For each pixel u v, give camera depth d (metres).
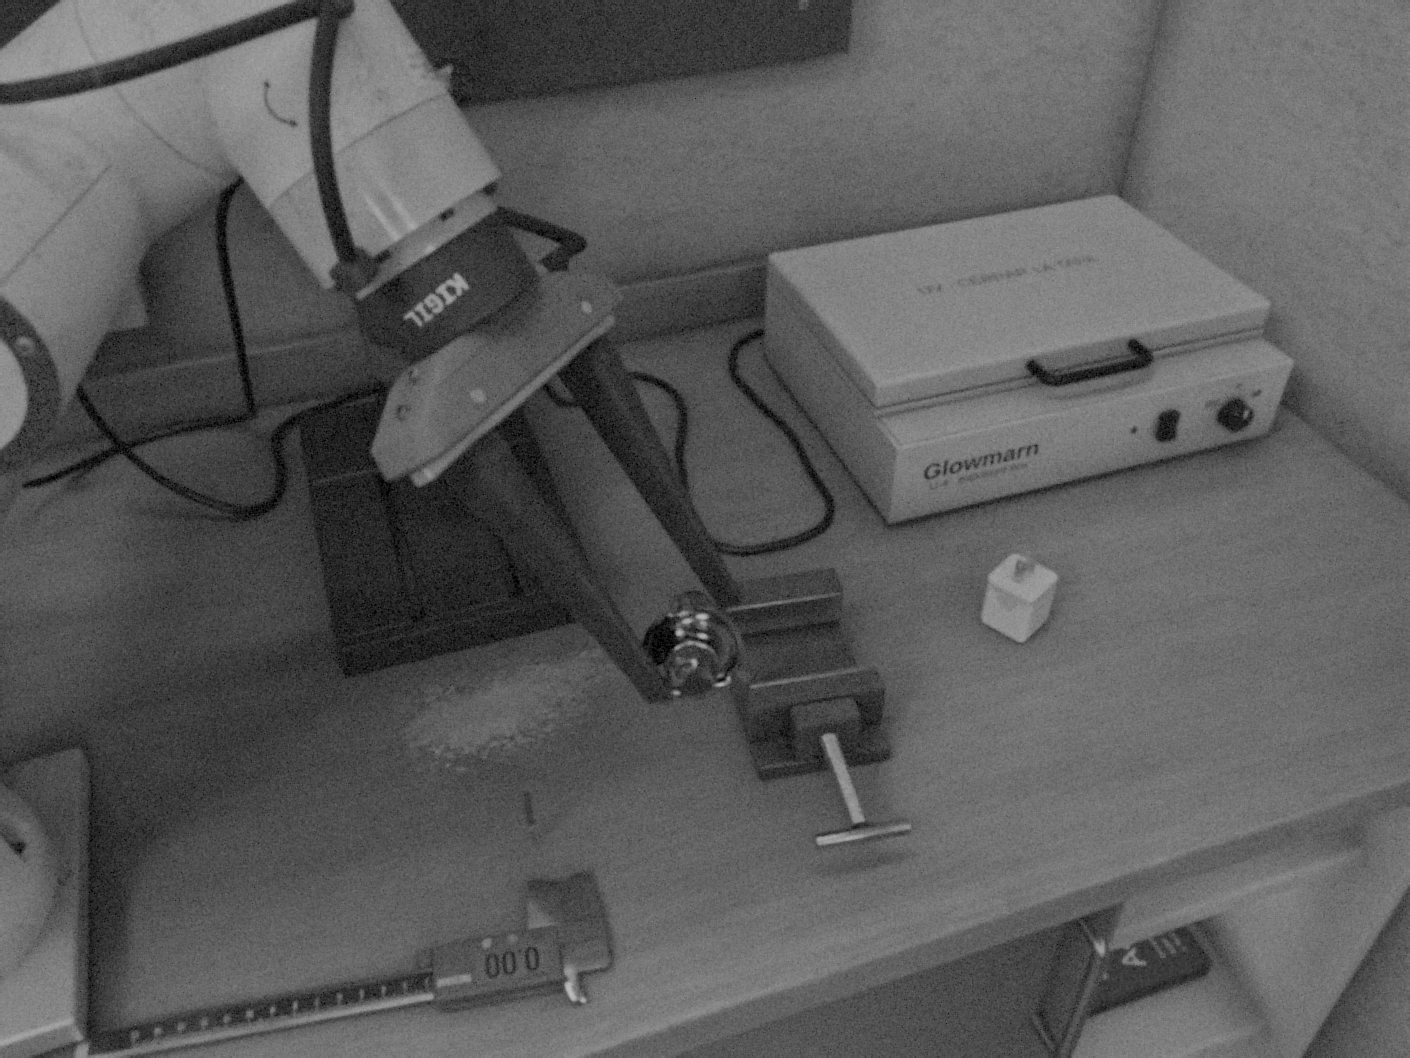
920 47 0.964
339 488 0.829
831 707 0.649
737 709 0.705
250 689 0.718
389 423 0.435
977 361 0.810
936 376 0.802
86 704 0.711
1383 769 0.668
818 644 0.728
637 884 0.615
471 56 0.824
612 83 0.869
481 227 0.442
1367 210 0.864
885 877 0.617
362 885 0.616
